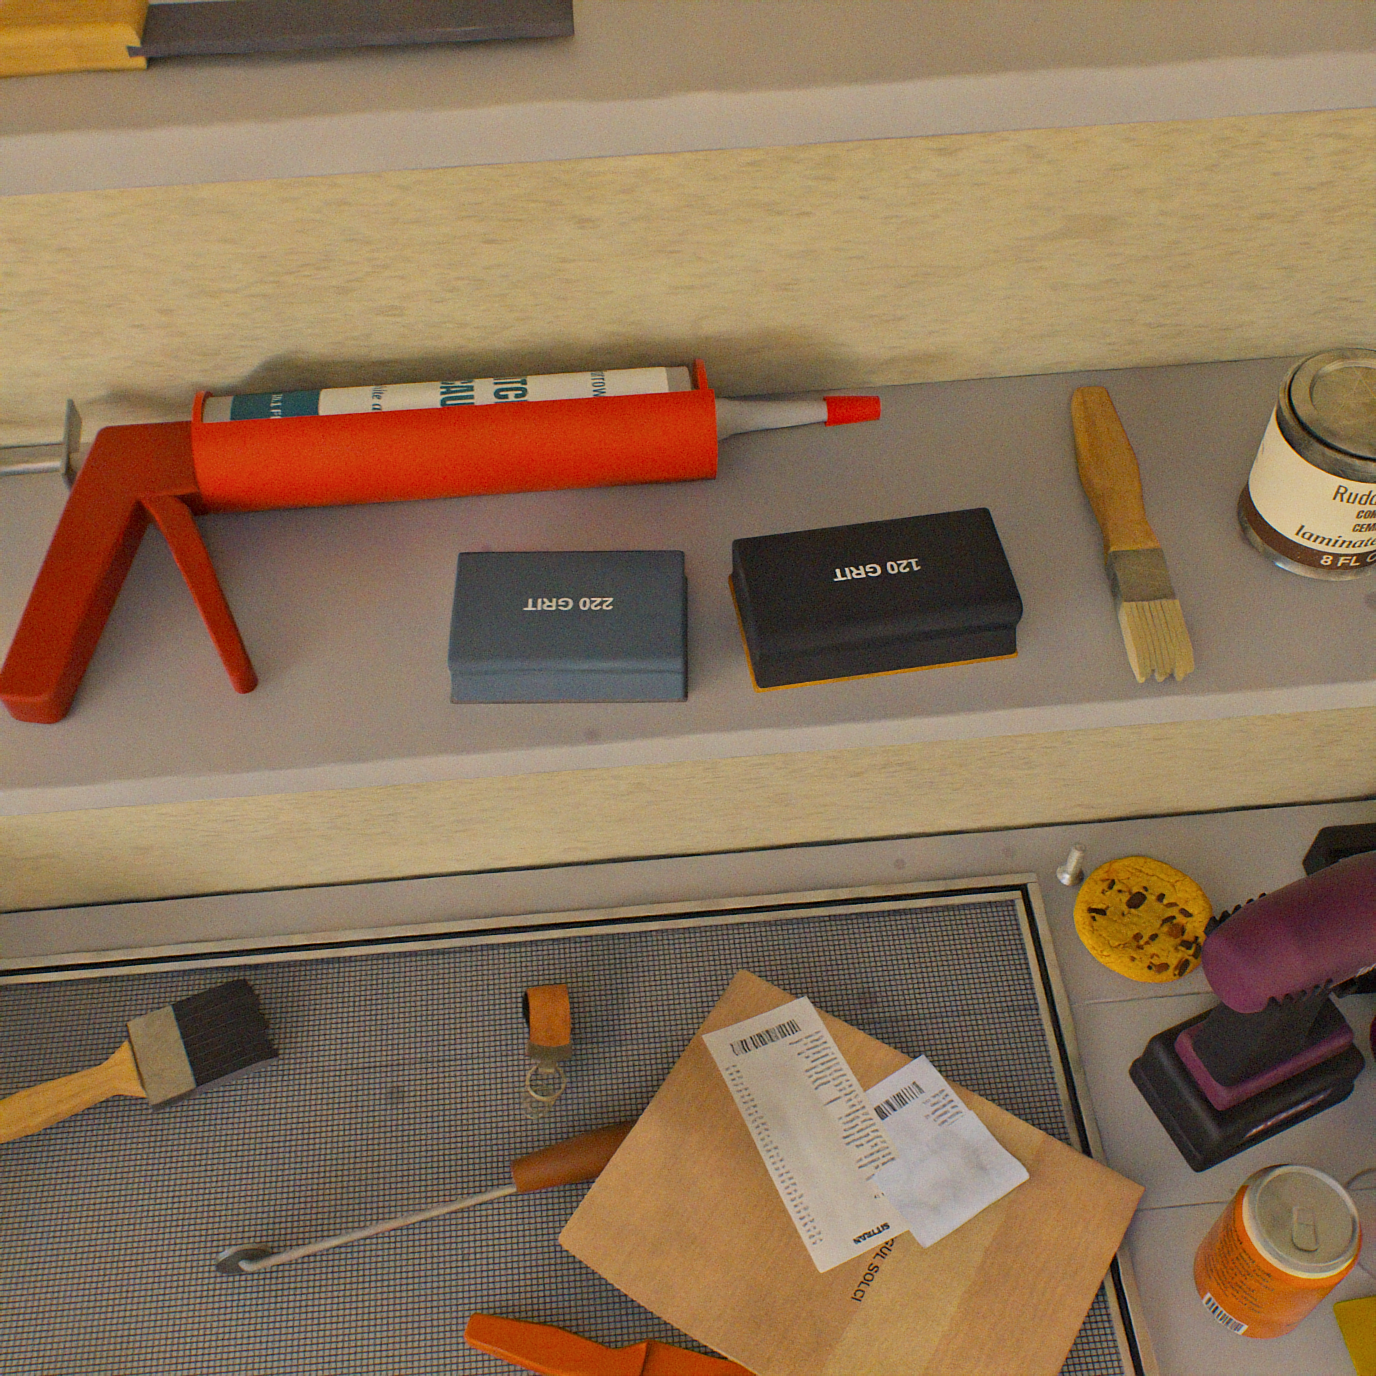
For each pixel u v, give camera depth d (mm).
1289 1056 966
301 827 1083
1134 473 756
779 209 725
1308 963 834
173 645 722
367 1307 959
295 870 1124
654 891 1127
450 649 687
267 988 1080
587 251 734
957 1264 966
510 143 456
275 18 456
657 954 1099
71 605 699
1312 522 711
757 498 769
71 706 703
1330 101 468
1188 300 788
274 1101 1042
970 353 802
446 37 454
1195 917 1097
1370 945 844
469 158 458
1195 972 1087
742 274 752
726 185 712
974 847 1145
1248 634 718
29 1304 970
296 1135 1021
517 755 690
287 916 1119
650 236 730
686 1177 984
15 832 1058
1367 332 814
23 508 771
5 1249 989
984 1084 1035
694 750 698
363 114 445
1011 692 701
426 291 743
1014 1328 944
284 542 756
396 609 732
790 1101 1022
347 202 702
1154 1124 1026
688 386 744
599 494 771
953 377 814
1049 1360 934
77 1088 1025
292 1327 960
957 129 465
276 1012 1070
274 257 721
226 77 455
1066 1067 1041
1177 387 809
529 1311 964
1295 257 772
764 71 454
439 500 770
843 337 787
